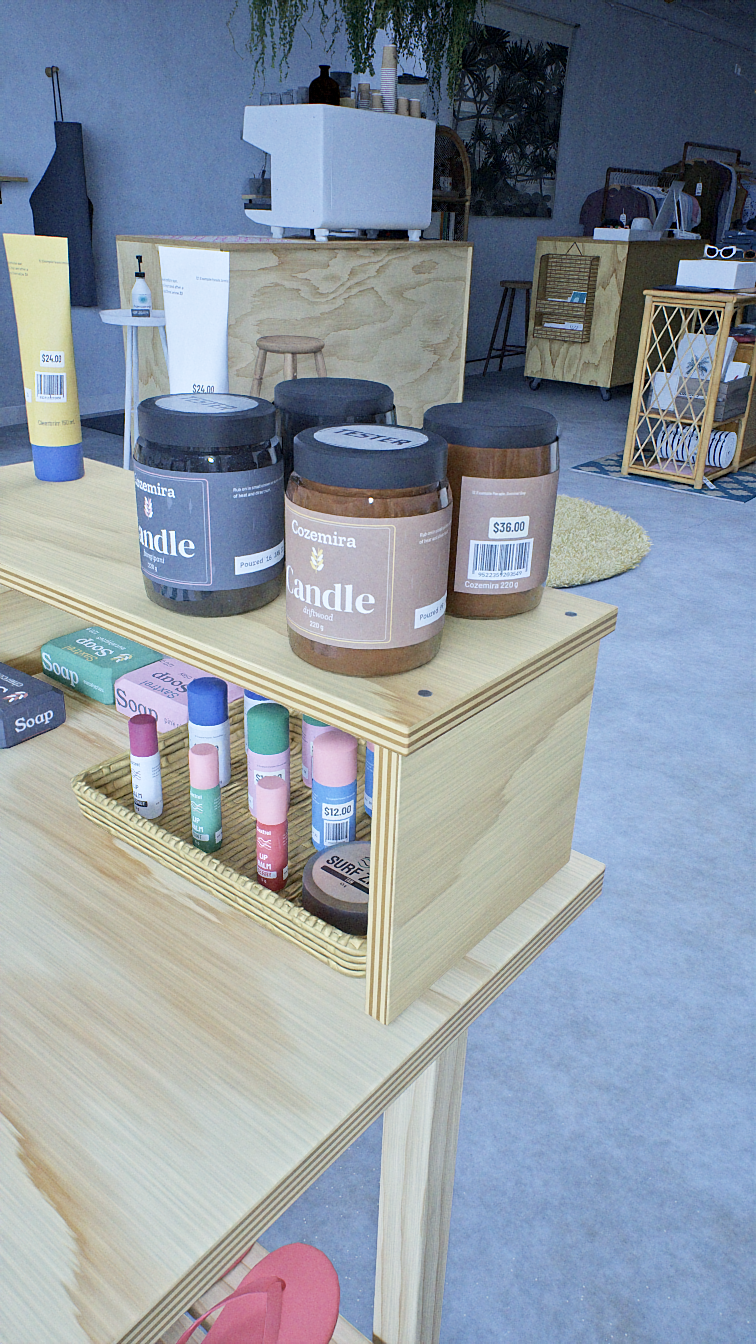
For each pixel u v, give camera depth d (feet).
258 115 14.492
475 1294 3.686
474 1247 3.850
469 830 1.617
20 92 15.671
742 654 9.172
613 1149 4.271
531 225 24.412
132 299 12.838
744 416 15.259
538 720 1.700
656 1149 4.280
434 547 1.410
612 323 20.510
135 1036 1.561
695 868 6.128
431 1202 2.427
